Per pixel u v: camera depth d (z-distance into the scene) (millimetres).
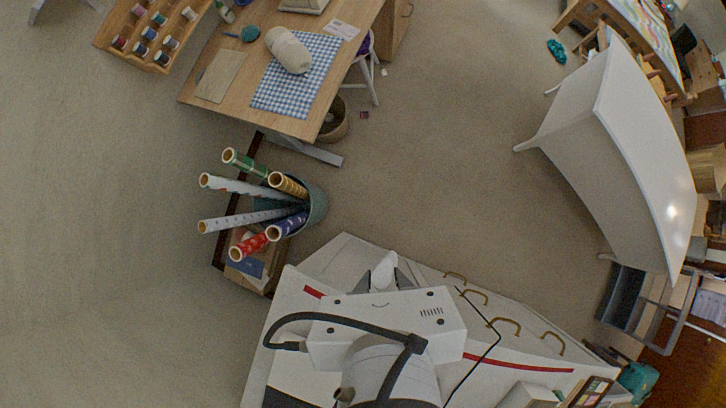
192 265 1196
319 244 1396
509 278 1268
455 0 1244
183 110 756
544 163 1221
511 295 1267
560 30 1080
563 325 1209
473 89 1266
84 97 333
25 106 149
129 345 515
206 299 1044
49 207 312
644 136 455
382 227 1353
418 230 1330
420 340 126
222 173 1199
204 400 513
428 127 1309
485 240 1285
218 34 657
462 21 1249
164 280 974
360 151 1357
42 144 244
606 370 377
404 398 92
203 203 1130
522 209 1251
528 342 537
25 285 216
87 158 421
